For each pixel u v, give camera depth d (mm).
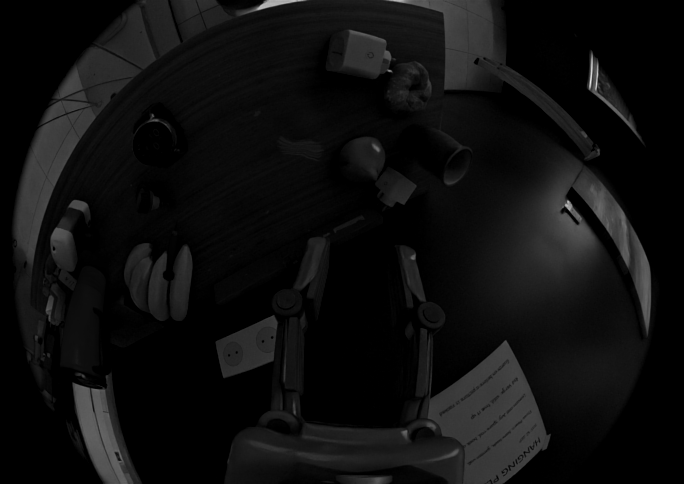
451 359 266
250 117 183
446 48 714
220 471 187
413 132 264
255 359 314
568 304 233
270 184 271
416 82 194
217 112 159
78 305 111
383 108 240
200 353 340
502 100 969
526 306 271
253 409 270
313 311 93
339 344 318
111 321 259
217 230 285
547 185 413
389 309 334
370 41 117
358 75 156
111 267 200
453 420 208
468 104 842
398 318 93
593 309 189
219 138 185
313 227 383
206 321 380
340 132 251
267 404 274
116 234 176
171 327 385
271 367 311
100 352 113
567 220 331
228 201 258
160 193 189
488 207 408
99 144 84
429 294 333
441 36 143
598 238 259
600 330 151
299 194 309
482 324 282
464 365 255
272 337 332
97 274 173
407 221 426
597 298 194
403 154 328
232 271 372
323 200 341
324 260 105
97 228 145
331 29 124
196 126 158
